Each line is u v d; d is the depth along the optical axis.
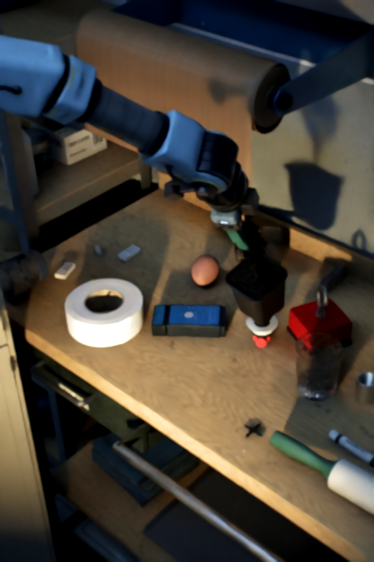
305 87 1.428
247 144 1.424
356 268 1.791
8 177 1.842
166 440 2.187
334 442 1.421
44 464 2.122
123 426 1.643
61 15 1.884
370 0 1.511
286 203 1.888
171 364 1.590
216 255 1.883
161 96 1.519
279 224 1.890
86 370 1.592
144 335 1.662
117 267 1.854
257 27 1.709
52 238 2.213
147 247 1.916
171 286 1.792
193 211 2.039
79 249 1.916
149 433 1.625
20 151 1.799
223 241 1.928
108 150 2.136
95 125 1.045
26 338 1.710
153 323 1.647
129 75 1.553
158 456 2.143
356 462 1.385
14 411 1.643
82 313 1.637
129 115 1.045
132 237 1.952
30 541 1.855
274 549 1.996
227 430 1.449
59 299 1.765
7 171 1.832
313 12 1.600
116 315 1.629
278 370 1.569
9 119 1.745
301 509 1.312
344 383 1.537
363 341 1.631
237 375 1.561
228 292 1.769
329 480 1.314
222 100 1.418
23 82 0.970
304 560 1.970
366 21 1.535
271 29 1.686
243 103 1.388
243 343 1.634
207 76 1.426
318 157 1.761
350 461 1.387
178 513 2.079
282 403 1.499
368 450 1.406
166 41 1.494
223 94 1.411
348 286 1.776
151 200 2.086
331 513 1.305
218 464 1.416
